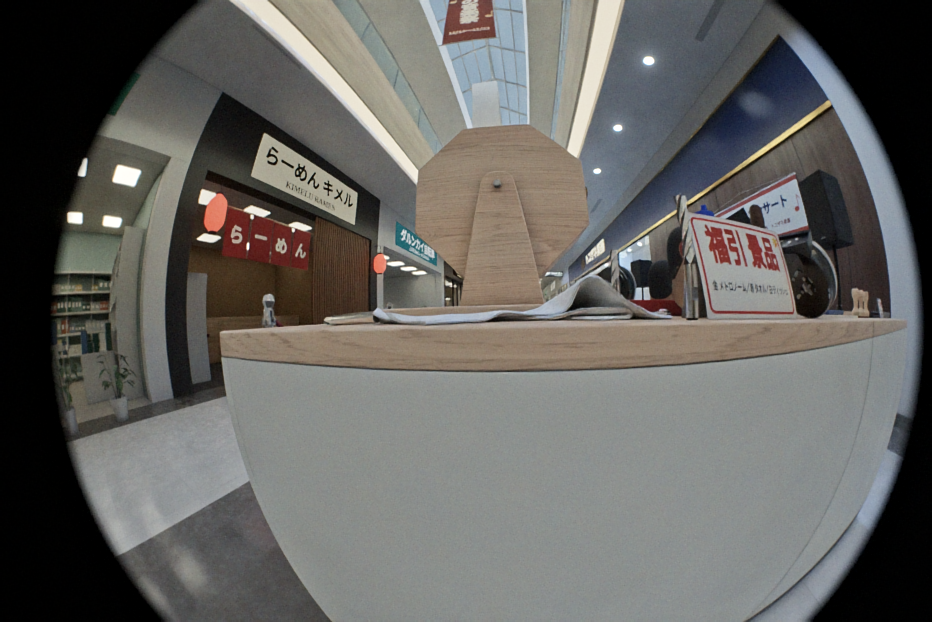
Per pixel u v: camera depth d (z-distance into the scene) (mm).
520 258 376
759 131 1401
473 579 173
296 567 212
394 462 174
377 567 187
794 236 157
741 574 132
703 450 144
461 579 175
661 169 4159
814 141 637
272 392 188
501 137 392
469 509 169
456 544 172
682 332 145
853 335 101
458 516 170
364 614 203
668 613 148
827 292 124
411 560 180
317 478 187
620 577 156
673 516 149
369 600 196
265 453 196
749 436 137
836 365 112
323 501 188
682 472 147
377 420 174
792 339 127
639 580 154
